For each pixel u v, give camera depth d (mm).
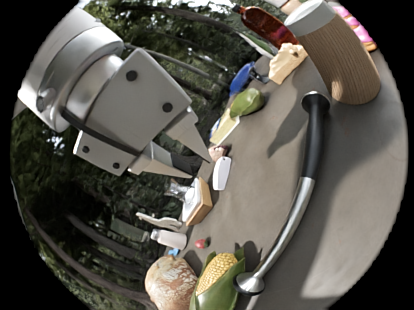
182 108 70
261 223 137
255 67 456
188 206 338
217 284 78
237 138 341
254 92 248
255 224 145
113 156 71
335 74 59
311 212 84
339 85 65
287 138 165
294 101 174
